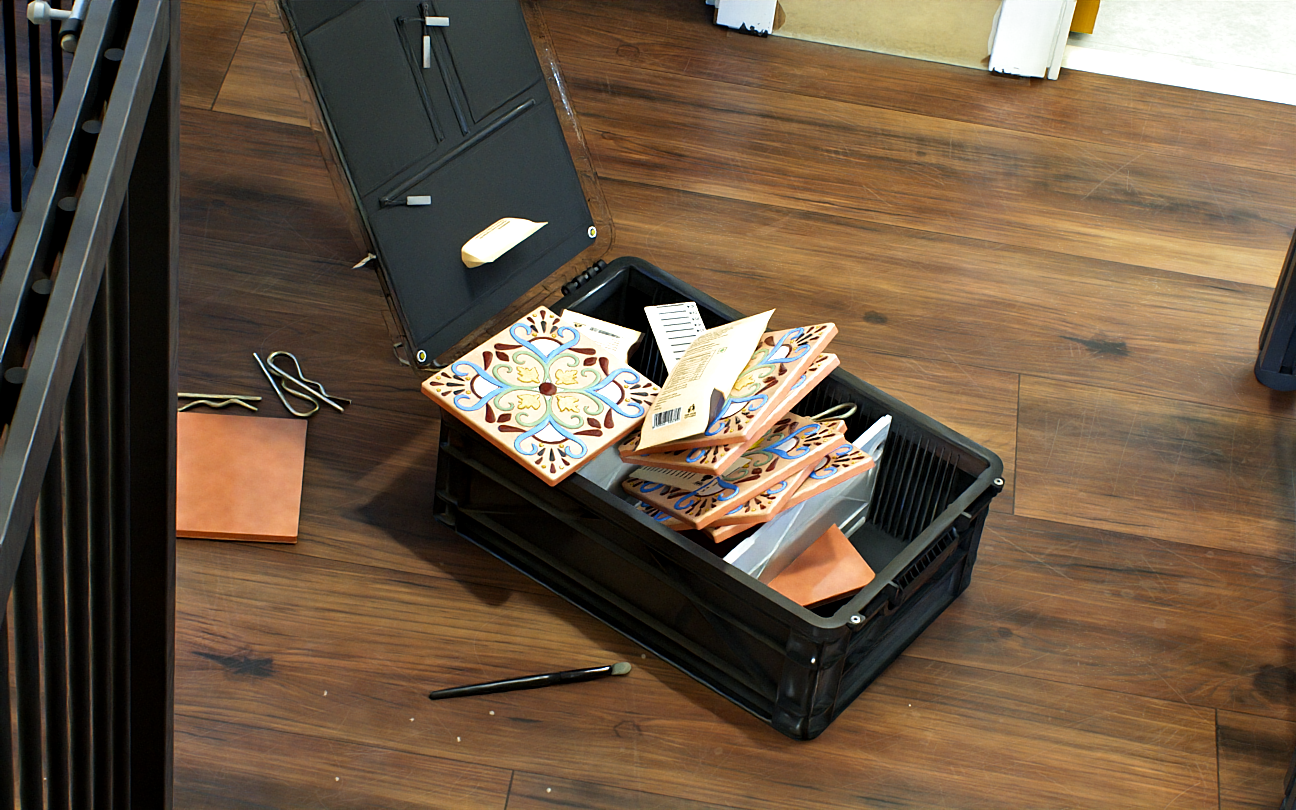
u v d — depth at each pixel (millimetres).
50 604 1577
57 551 1553
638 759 2374
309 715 2366
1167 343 2866
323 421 2631
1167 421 2777
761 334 2489
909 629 2522
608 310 2651
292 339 2710
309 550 2507
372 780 2323
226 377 2659
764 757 2393
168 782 2098
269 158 2911
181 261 2774
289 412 2632
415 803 2311
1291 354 2817
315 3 2378
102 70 1594
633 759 2373
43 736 2316
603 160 2977
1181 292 2930
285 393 2653
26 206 1469
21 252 1441
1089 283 2923
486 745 2365
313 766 2326
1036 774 2416
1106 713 2478
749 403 2404
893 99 3122
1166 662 2533
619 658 2456
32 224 1458
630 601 2462
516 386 2456
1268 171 3106
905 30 3164
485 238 2519
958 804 2381
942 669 2493
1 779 1470
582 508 2436
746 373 2457
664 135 3023
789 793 2367
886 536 2597
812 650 2352
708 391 2410
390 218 2448
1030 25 3126
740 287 2850
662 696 2429
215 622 2430
